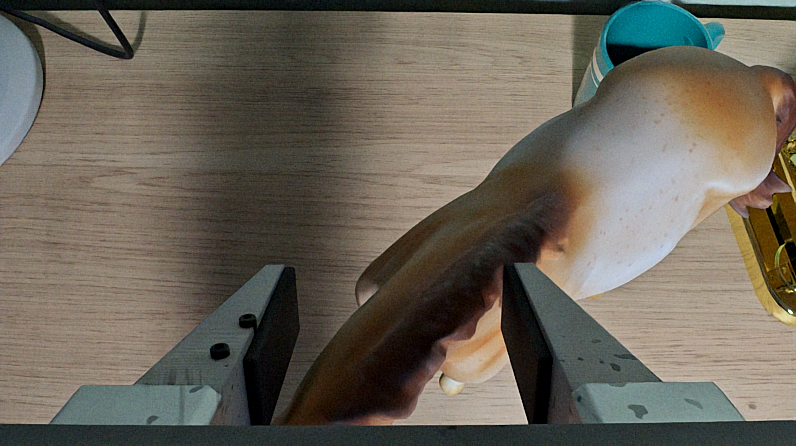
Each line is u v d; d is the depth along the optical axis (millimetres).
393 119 527
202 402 68
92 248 500
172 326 476
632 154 147
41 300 487
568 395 75
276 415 451
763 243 463
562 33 549
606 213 145
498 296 114
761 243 463
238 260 491
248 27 565
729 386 444
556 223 131
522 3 599
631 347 457
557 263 132
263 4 618
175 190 514
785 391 441
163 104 541
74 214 510
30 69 536
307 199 506
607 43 474
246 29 564
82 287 489
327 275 484
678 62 158
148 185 516
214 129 531
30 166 527
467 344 127
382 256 153
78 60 561
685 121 148
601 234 145
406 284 106
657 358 453
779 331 456
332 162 516
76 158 527
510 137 517
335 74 544
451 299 102
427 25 557
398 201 502
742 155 148
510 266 112
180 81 549
